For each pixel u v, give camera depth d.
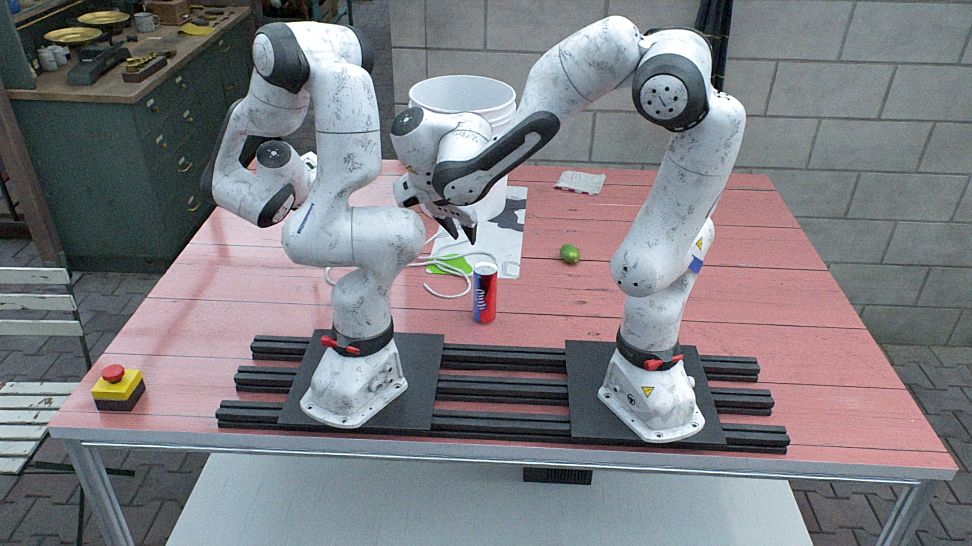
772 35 2.403
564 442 1.403
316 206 1.241
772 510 2.064
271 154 1.471
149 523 2.242
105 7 3.642
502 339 1.674
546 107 1.142
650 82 1.030
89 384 1.512
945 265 2.875
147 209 3.191
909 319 3.024
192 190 3.538
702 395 1.465
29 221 3.113
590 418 1.401
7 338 2.973
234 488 2.077
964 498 2.414
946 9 2.347
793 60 2.449
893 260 2.868
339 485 2.094
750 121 2.568
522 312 1.765
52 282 1.957
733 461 1.397
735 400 1.466
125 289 3.283
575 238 2.074
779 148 2.621
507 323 1.726
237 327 1.685
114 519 1.590
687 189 1.156
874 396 1.547
